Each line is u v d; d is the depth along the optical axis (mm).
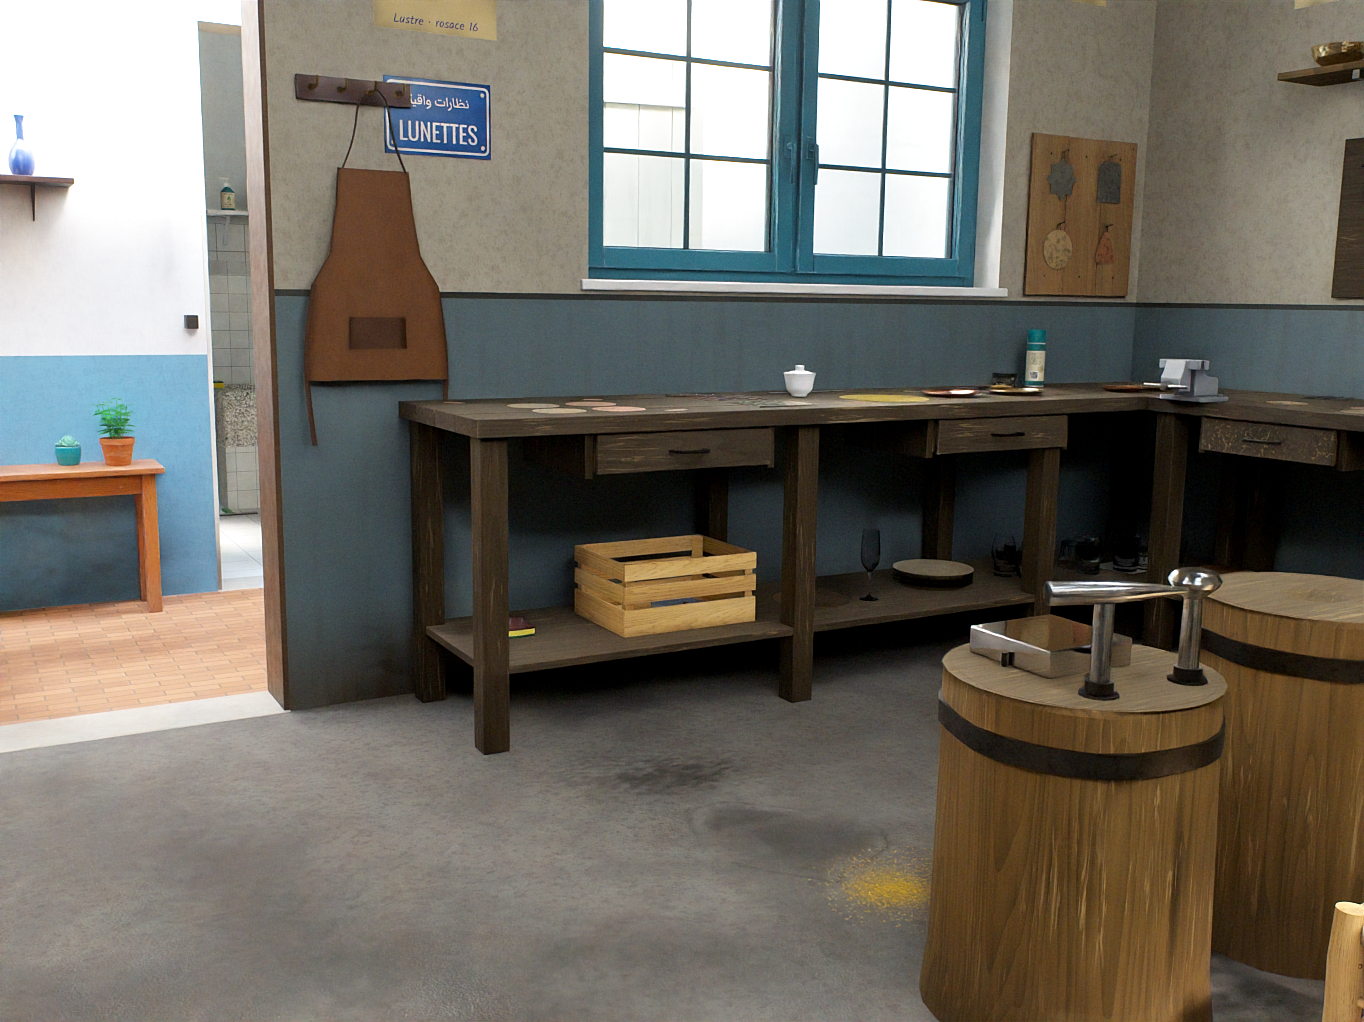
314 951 2265
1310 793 2185
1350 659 2137
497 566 3183
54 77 4462
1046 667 1998
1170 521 4183
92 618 4542
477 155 3597
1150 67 4819
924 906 2466
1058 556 4753
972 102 4560
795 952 2285
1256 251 4495
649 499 4031
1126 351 4974
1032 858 1907
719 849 2708
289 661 3547
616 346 3898
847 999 2134
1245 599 2293
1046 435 4009
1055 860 1891
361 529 3593
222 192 7006
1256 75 4449
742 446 3463
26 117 4438
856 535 4456
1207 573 1953
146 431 4773
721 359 4086
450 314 3629
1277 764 2206
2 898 2445
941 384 4544
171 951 2258
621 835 2772
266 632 3690
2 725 3415
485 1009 2088
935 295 4452
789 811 2915
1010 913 1937
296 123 3351
